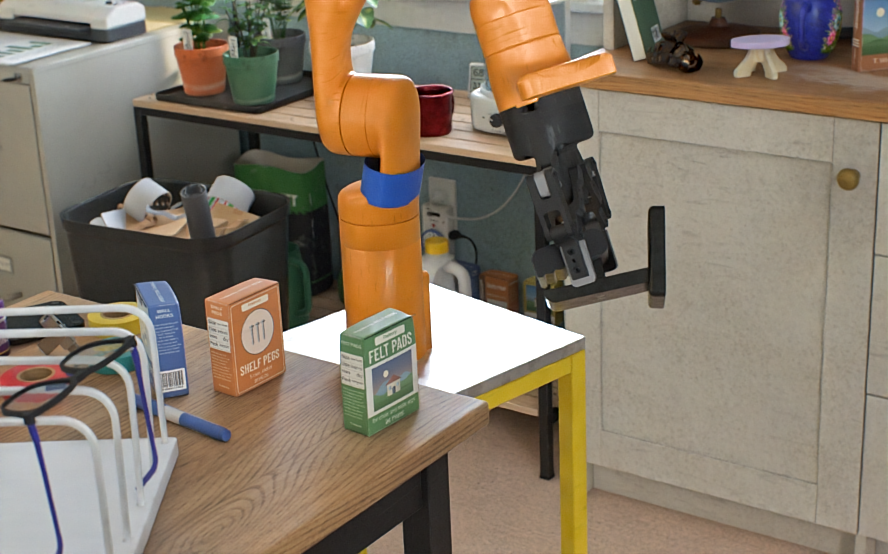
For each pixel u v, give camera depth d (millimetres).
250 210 3045
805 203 2405
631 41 2580
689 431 2663
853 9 2697
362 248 1750
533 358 1804
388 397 1440
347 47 1711
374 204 1723
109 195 3068
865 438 2463
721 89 2403
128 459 1371
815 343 2471
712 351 2586
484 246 3359
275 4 3309
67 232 2928
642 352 2668
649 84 2473
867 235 2354
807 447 2539
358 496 1341
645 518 2778
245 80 3117
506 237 3317
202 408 1506
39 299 1804
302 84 3304
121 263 2880
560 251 1371
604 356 2717
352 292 1780
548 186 1329
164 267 2830
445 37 3246
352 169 3507
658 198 2554
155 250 2826
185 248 2783
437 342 1860
